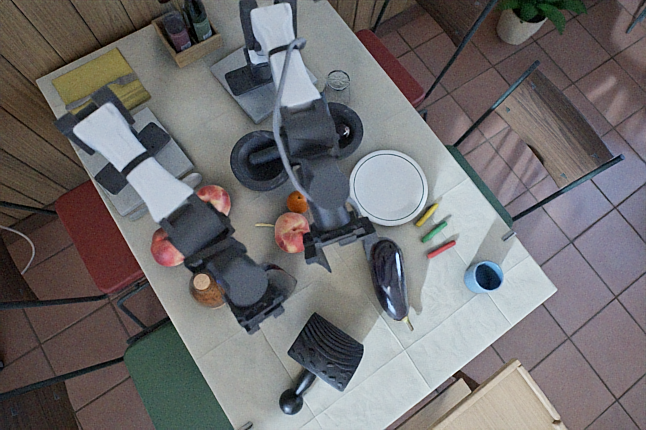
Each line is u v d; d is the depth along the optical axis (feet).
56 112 3.470
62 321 5.325
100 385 5.148
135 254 3.192
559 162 3.914
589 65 6.960
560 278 5.905
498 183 6.251
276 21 2.102
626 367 5.620
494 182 6.251
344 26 3.889
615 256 6.049
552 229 6.103
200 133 3.499
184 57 3.566
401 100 3.709
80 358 5.218
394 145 3.582
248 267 1.824
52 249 5.565
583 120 3.570
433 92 6.615
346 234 2.057
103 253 4.113
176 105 3.556
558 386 5.494
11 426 2.718
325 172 1.815
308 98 2.001
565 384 5.507
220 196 3.104
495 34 7.008
